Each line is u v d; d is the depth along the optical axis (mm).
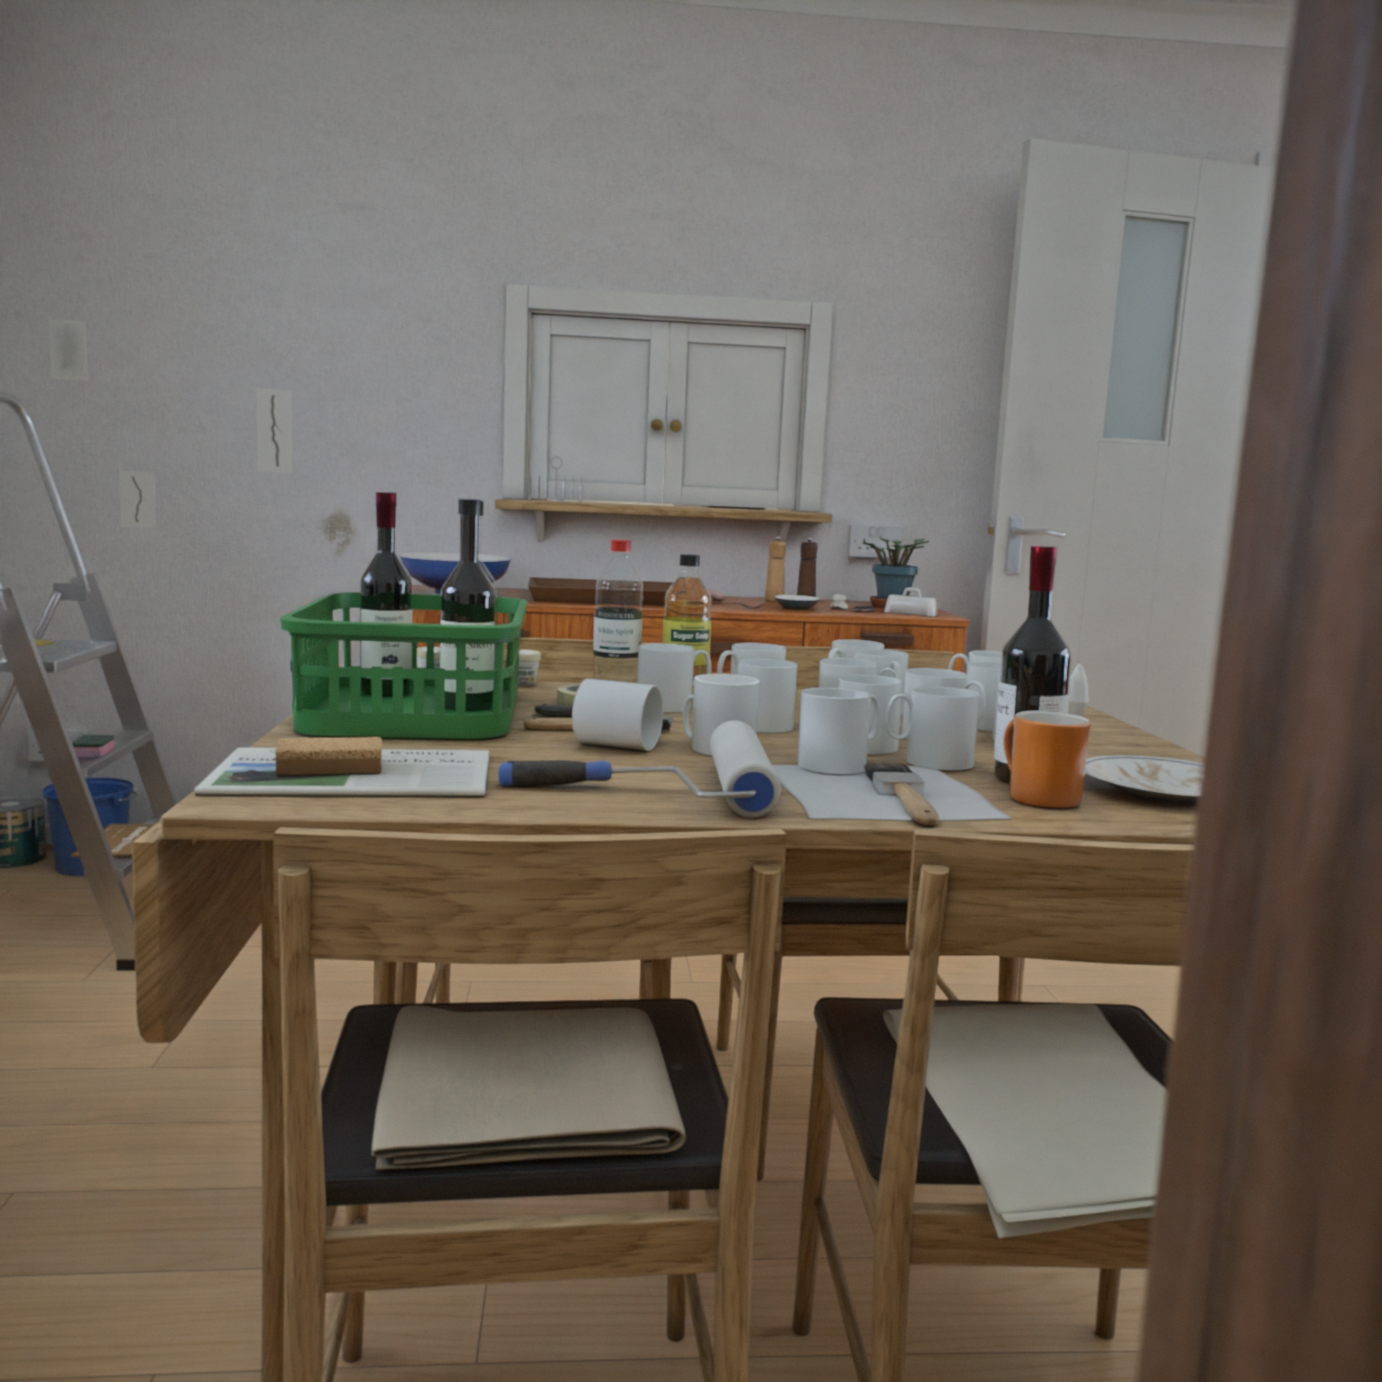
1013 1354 1566
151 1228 1746
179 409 3250
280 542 3328
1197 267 3294
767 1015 1053
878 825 1237
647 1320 1596
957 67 3278
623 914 997
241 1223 1764
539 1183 1117
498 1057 1285
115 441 3249
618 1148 1139
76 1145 1948
